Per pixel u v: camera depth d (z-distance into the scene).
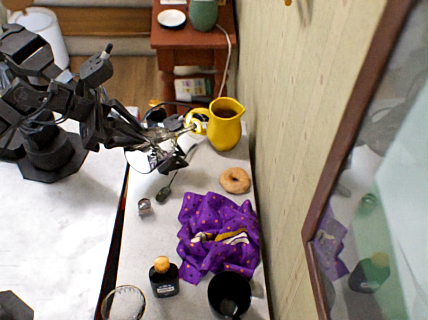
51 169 1.278
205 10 1.525
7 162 1.312
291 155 0.738
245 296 0.912
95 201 1.223
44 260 1.109
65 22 2.683
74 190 1.247
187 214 1.079
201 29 1.586
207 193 1.075
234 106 1.171
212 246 0.948
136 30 2.646
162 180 1.161
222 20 1.650
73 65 2.722
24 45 0.962
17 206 1.213
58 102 0.678
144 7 2.803
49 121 1.119
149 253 1.022
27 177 1.266
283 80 0.796
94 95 0.722
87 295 1.050
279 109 0.839
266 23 0.981
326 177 0.458
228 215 1.035
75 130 1.399
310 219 0.528
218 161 1.205
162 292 0.924
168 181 1.159
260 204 1.131
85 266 1.098
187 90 2.332
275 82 0.877
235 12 1.744
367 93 0.348
